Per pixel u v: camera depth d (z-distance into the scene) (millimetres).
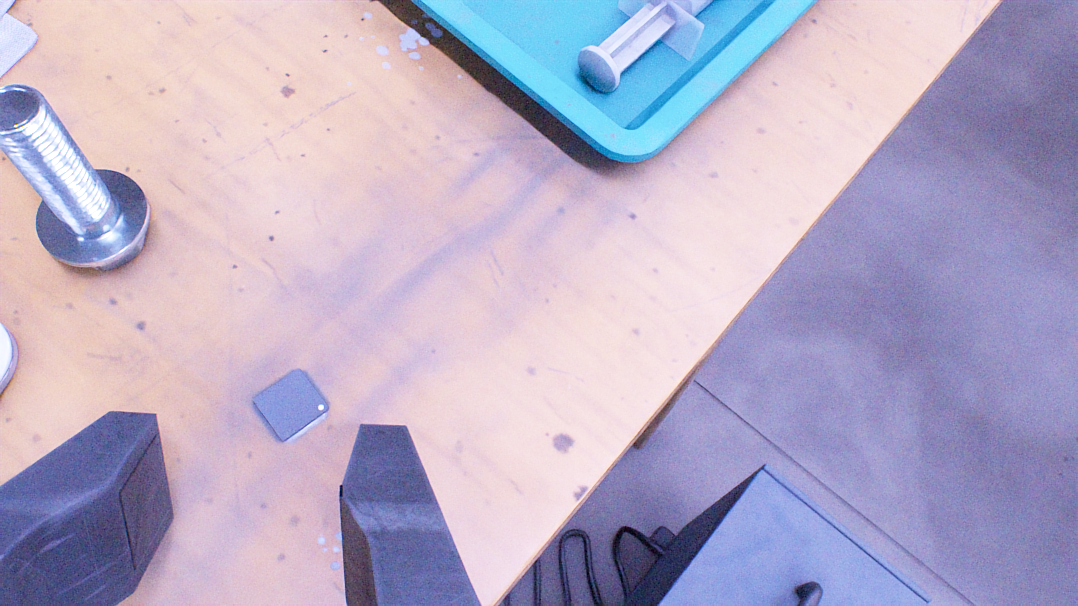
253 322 206
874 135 238
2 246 209
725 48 227
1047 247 1236
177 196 217
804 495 739
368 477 158
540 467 197
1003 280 1210
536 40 240
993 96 1334
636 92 235
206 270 210
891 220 1236
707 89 221
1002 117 1320
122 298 206
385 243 216
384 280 212
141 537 167
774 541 722
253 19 240
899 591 713
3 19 233
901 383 1141
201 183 219
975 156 1289
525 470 196
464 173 225
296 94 231
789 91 242
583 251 219
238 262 211
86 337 202
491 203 222
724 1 249
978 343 1170
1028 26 1393
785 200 228
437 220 219
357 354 204
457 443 198
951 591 1044
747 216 226
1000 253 1227
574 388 205
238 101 229
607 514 1050
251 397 199
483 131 231
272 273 211
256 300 208
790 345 1151
